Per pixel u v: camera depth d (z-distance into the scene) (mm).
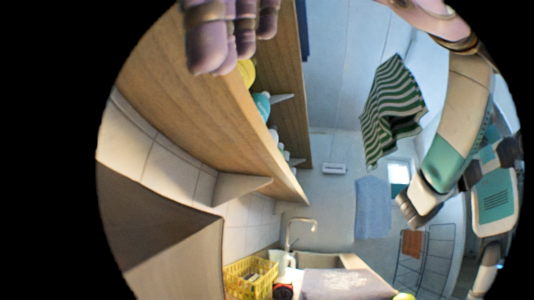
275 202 807
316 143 1188
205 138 134
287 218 956
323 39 649
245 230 443
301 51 254
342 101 1328
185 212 50
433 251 850
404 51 527
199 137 130
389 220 1221
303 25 170
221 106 84
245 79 189
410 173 1614
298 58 263
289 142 720
